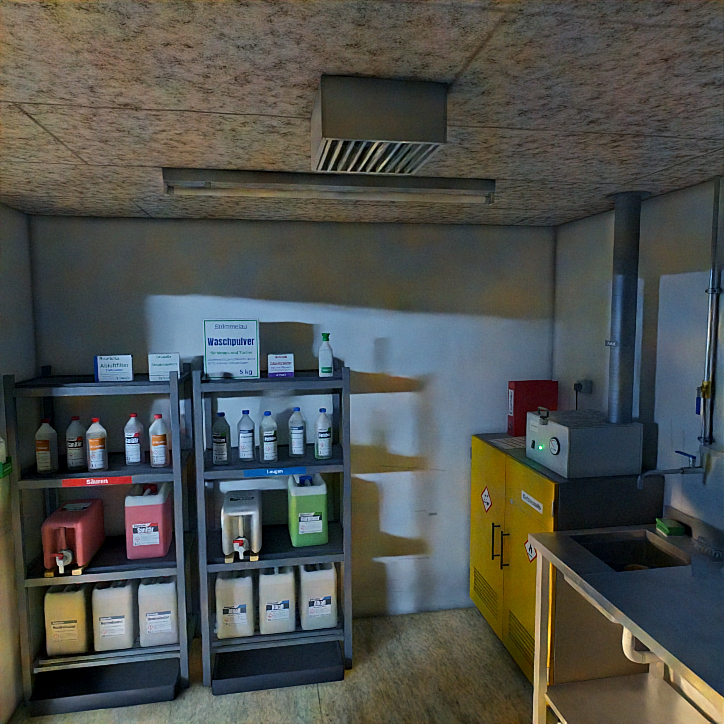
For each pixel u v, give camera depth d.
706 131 1.527
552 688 2.303
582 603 2.366
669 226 2.320
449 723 2.407
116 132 1.505
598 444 2.360
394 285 3.094
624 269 2.351
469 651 2.916
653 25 0.958
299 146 1.642
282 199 2.407
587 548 2.261
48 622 2.621
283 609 2.806
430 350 3.164
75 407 2.869
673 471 2.102
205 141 1.588
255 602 2.948
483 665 2.800
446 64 1.104
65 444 2.878
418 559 3.268
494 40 1.007
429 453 3.219
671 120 1.437
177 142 1.596
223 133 1.519
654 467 2.442
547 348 3.284
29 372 2.722
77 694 2.598
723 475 2.071
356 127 1.169
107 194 2.285
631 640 2.125
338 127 1.162
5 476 2.263
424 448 3.211
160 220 2.856
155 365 2.626
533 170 1.938
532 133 1.535
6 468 2.271
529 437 2.678
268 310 2.990
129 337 2.883
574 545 2.144
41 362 2.822
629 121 1.442
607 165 1.877
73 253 2.801
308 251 2.997
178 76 1.152
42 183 2.086
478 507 3.139
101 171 1.916
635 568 2.122
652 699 2.234
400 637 3.046
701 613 1.658
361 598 3.230
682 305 2.257
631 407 2.411
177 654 2.661
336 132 1.163
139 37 0.988
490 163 1.843
